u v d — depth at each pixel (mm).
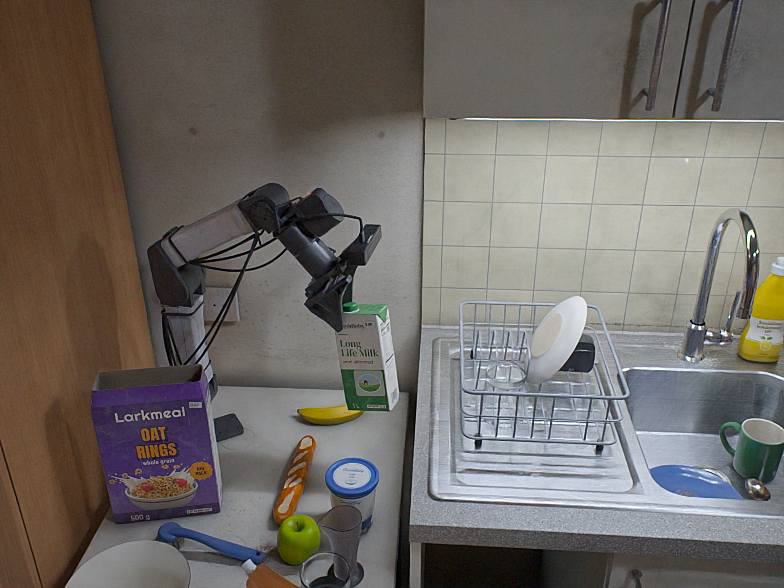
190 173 1585
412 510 1201
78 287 1396
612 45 1117
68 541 1392
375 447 1601
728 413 1581
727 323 1546
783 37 1098
